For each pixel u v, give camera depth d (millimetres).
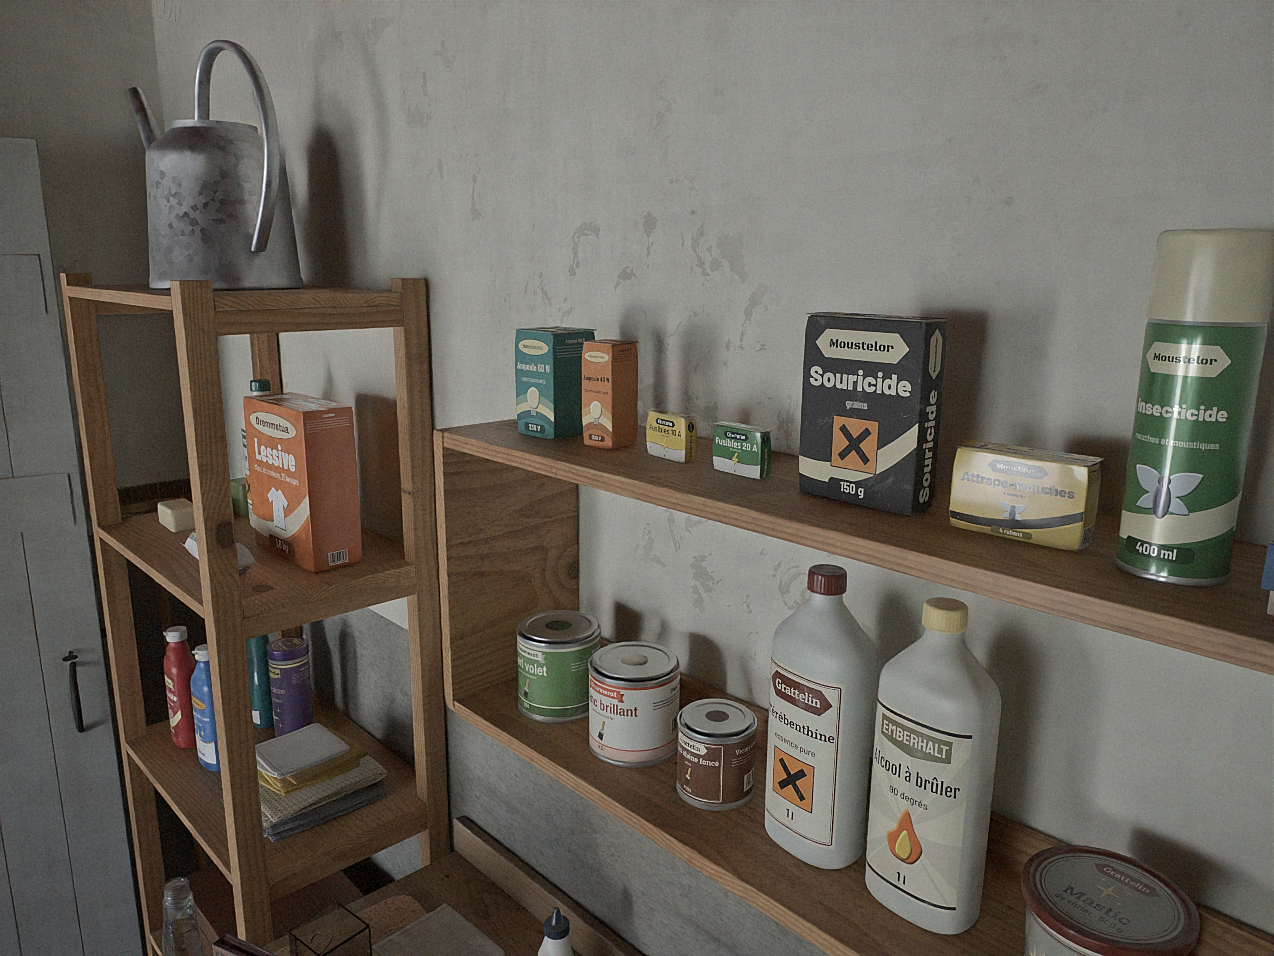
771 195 908
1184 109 644
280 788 1464
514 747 1028
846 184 846
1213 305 527
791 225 897
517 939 1349
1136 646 721
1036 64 710
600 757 982
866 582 895
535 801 1385
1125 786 743
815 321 741
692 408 1029
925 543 641
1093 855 698
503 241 1236
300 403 1422
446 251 1339
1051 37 700
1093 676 749
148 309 1641
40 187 1713
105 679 1934
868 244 839
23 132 1915
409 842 1723
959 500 673
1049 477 627
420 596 1466
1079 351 719
